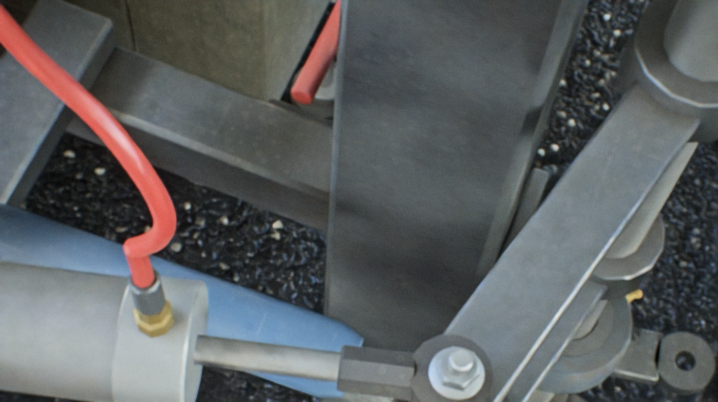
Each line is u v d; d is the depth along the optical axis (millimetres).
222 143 771
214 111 779
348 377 462
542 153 2265
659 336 969
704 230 2226
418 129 605
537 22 501
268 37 2027
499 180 618
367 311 824
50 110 741
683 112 547
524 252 515
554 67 531
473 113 575
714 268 2197
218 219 2161
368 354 465
